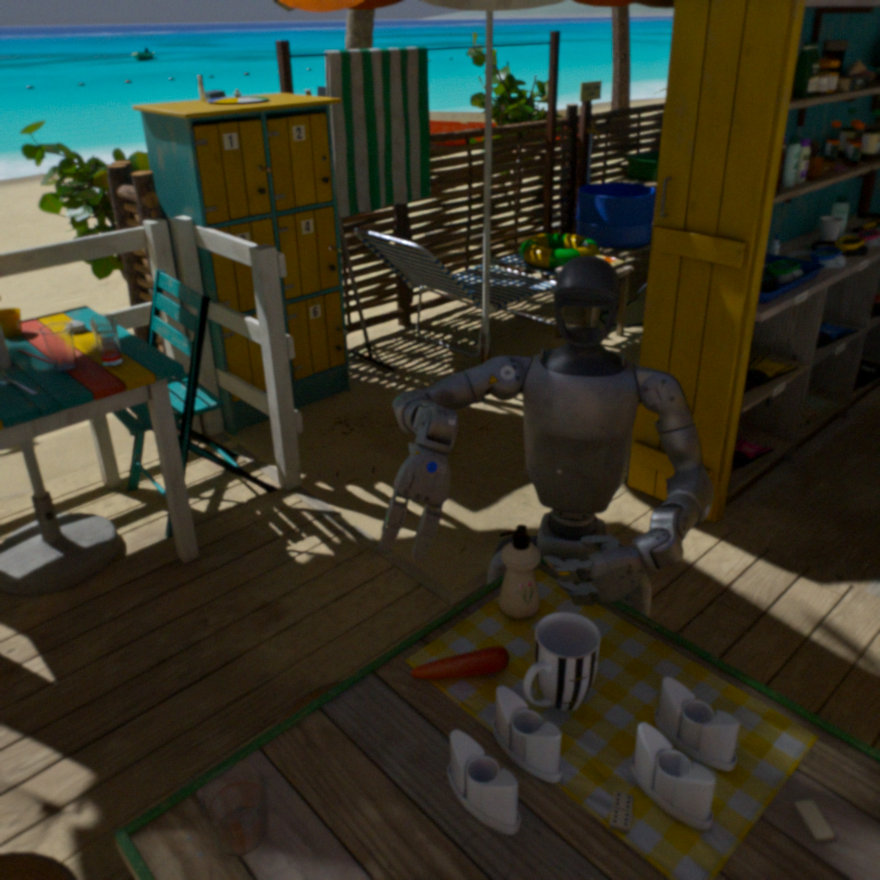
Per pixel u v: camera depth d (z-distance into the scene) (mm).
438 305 4922
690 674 1252
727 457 2754
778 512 2926
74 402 2217
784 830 1012
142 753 2004
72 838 1798
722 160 2387
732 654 2281
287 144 3279
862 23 3230
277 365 2898
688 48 2354
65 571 2582
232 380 3352
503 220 5117
